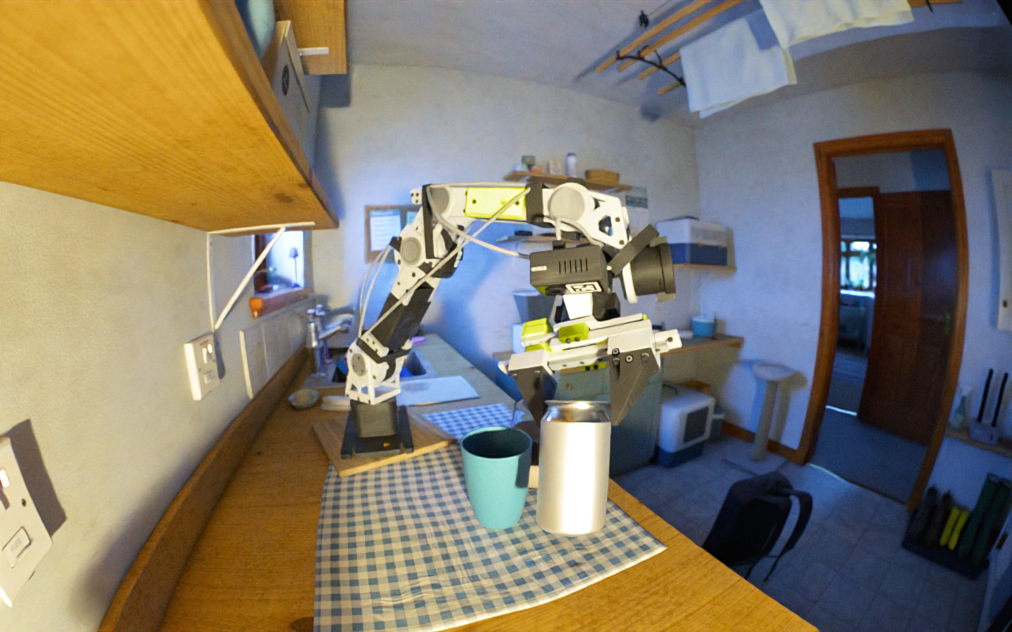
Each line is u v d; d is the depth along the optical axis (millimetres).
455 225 554
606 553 344
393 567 327
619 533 376
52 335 132
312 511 411
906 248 1517
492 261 1956
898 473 1187
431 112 1723
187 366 400
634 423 1938
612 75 1741
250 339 684
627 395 305
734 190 2137
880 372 1840
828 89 1217
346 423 666
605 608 265
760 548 1093
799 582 859
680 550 328
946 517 579
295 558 316
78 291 170
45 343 122
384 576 312
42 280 118
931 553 492
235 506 386
